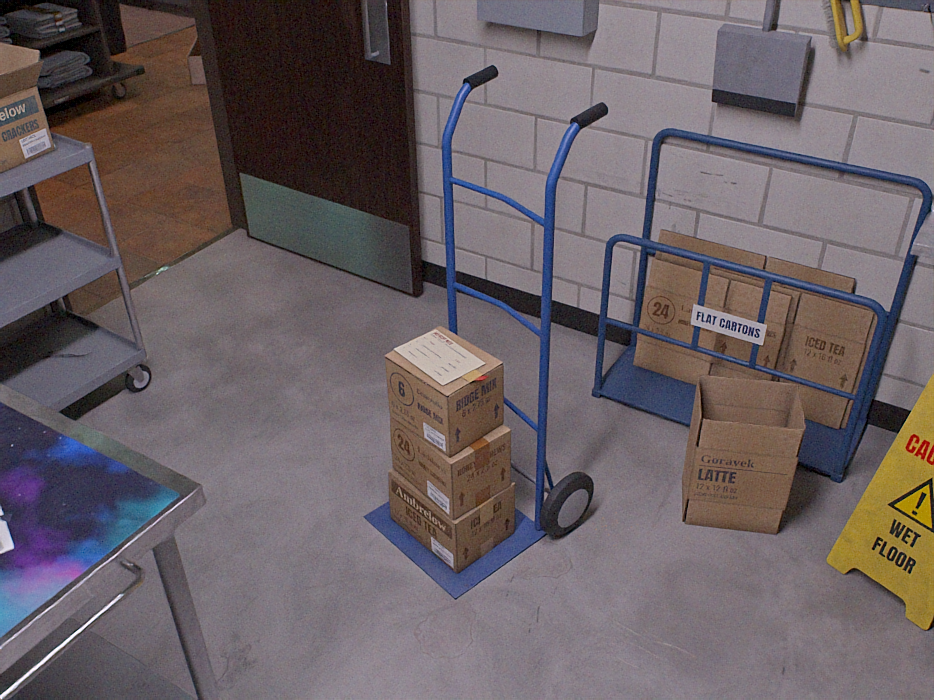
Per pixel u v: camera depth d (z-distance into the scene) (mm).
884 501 2369
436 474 2361
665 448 2917
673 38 2716
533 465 2859
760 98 2600
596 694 2197
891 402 2924
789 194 2764
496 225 3430
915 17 2351
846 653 2283
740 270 2600
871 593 2436
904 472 2319
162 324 3537
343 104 3375
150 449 2941
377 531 2638
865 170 2578
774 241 2864
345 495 2760
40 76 5260
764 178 2780
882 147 2553
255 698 2199
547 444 2940
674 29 2701
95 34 5304
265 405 3120
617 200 3095
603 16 2799
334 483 2803
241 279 3808
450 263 2411
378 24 3101
